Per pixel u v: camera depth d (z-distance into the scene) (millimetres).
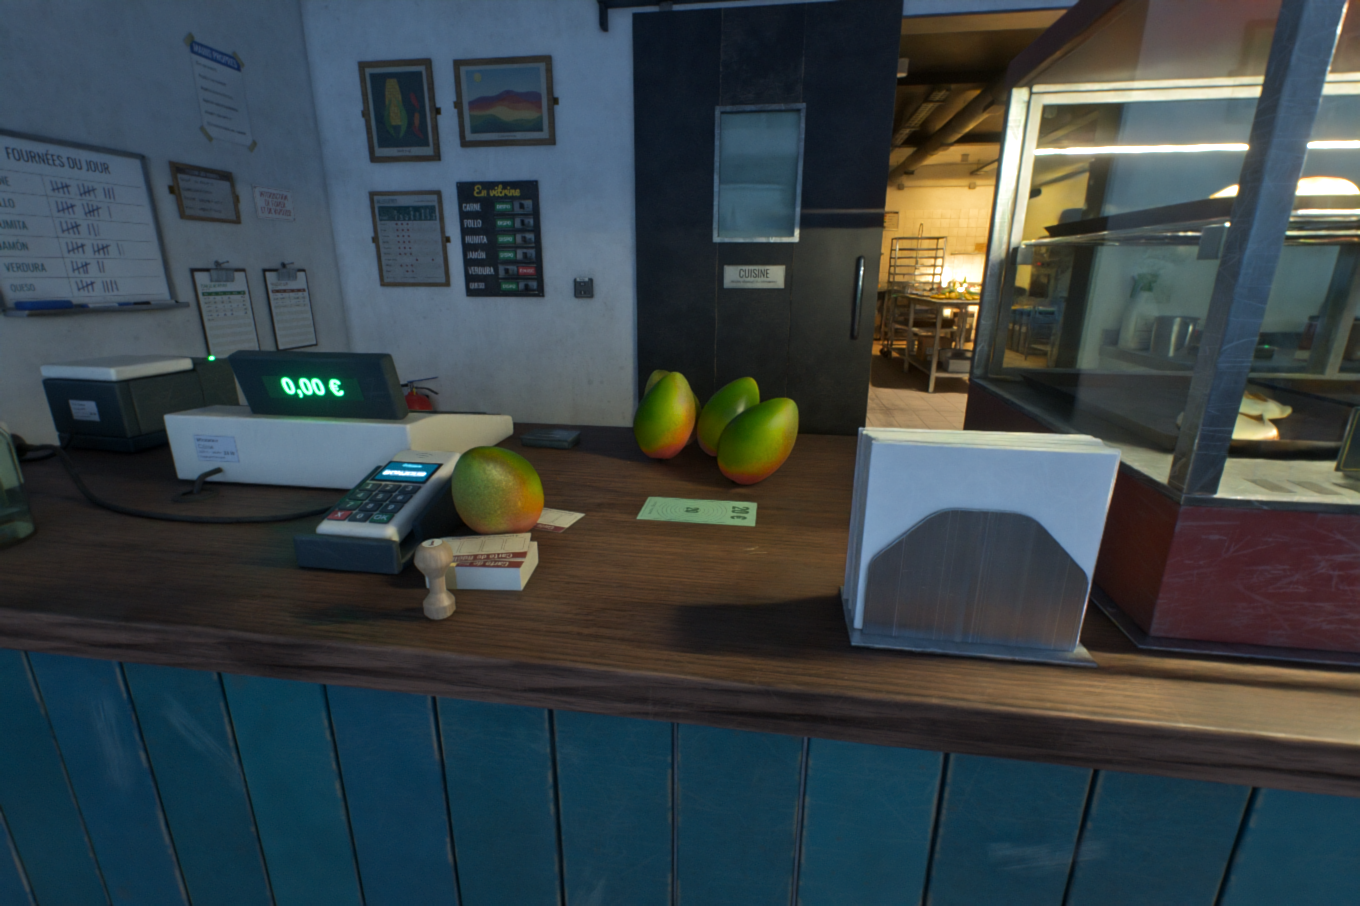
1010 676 430
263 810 558
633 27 2310
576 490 792
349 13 2501
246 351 766
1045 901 457
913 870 467
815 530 672
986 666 441
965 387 6572
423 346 2852
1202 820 420
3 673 561
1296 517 432
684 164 2415
